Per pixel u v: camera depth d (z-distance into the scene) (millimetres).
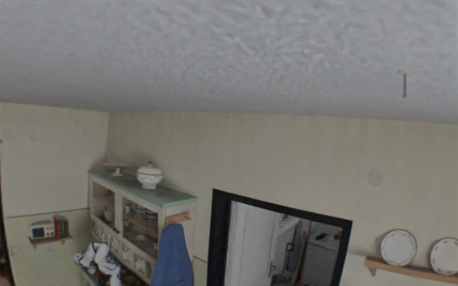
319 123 1324
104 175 2234
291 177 1420
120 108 2009
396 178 1077
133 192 1814
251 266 2195
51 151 2240
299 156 1393
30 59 467
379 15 224
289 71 511
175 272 1658
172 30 335
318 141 1327
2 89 944
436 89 446
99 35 351
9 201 1888
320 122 1320
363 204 1172
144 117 2299
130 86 852
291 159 1422
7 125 1844
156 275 1523
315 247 3755
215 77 637
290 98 862
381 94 598
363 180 1177
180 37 363
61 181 2349
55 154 2278
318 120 1327
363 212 1170
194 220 1871
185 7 264
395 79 443
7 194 1872
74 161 2460
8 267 1823
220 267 1844
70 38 356
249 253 2130
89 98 1312
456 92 428
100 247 1813
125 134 2514
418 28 226
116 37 363
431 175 974
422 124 1003
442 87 421
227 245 1890
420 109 706
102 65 549
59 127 2290
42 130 2143
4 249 1809
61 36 343
